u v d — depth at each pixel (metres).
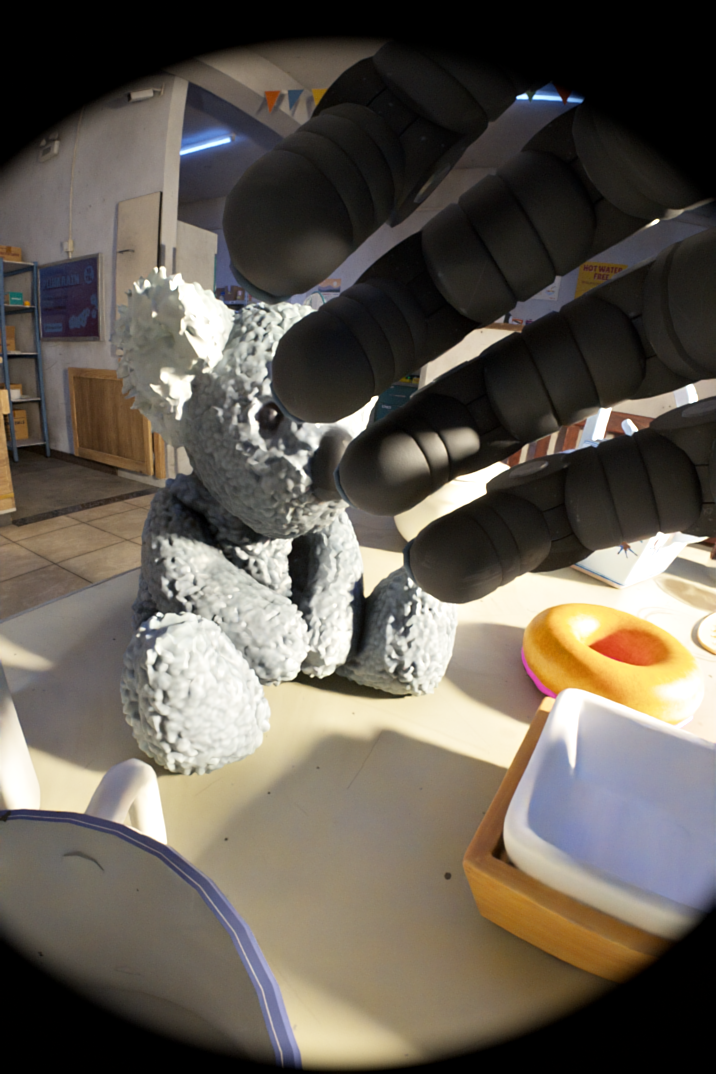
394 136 0.051
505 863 0.119
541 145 0.060
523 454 2.157
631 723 0.163
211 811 0.166
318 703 0.229
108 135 2.558
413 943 0.127
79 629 0.267
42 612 0.279
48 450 3.816
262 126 3.466
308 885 0.143
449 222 0.070
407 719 0.224
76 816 0.075
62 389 3.513
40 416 3.790
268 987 0.054
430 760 0.201
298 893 0.140
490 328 2.045
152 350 0.179
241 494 0.191
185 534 0.214
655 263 0.066
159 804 0.112
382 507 0.091
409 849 0.159
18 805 0.136
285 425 0.178
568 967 0.119
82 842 0.075
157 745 0.161
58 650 0.245
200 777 0.180
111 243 2.806
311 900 0.138
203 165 4.344
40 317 3.355
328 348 0.072
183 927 0.076
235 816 0.165
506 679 0.262
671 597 0.396
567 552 0.091
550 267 0.070
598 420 0.433
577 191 0.060
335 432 0.177
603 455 0.085
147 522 0.218
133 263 2.696
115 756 0.184
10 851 0.074
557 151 0.059
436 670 0.228
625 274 0.070
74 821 0.074
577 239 0.065
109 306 2.977
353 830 0.165
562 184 0.060
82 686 0.221
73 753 0.182
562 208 0.062
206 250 3.003
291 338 0.074
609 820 0.145
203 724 0.162
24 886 0.078
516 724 0.227
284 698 0.230
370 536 0.473
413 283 0.075
